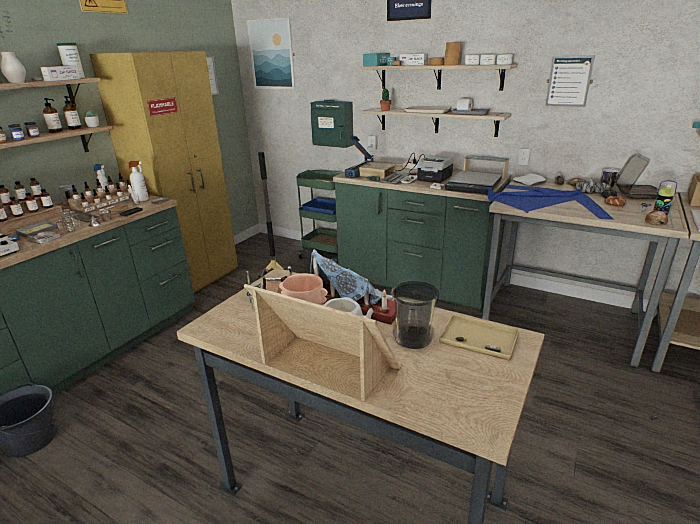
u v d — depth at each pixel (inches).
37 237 94.77
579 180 119.73
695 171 110.43
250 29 156.19
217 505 77.37
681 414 93.12
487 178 122.23
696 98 104.92
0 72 102.62
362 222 137.70
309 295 63.07
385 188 129.10
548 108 120.84
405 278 137.99
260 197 185.67
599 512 74.31
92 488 81.10
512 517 73.94
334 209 154.34
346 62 144.02
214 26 151.99
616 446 86.26
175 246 122.53
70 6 112.54
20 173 110.09
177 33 140.25
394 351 59.77
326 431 91.64
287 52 152.59
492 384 53.46
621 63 109.27
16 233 99.40
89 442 90.76
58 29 111.20
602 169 117.19
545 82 118.80
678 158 111.09
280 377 57.35
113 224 104.57
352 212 138.08
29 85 100.55
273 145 171.71
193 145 132.61
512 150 129.59
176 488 80.62
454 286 130.56
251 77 164.41
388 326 65.14
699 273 118.56
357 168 134.73
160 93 119.82
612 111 114.00
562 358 110.61
